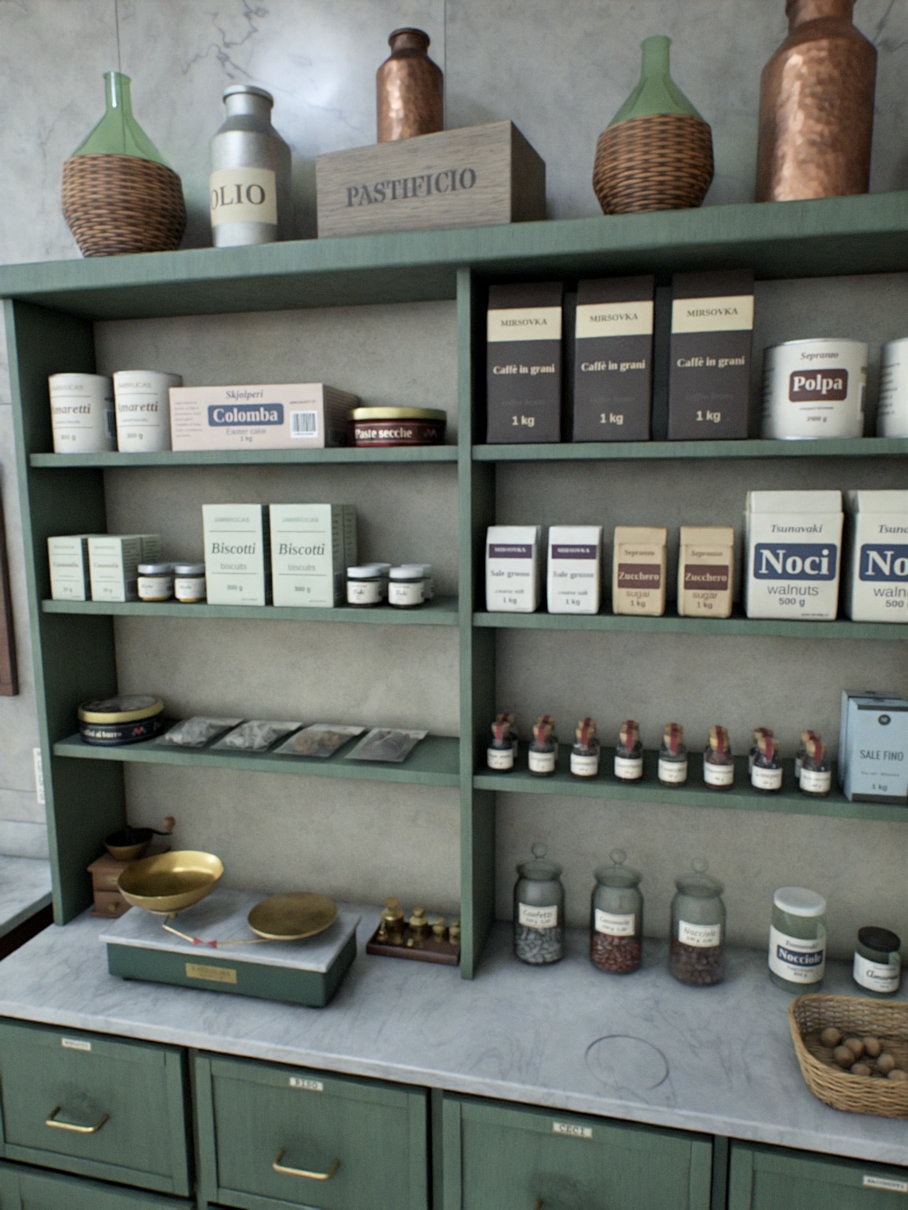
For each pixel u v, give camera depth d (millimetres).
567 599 1439
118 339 1804
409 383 1669
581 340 1375
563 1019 1455
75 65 1752
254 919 1532
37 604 1673
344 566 1597
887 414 1323
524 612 1464
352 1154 1405
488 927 1718
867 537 1316
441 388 1655
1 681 2006
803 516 1330
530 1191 1336
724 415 1338
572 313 1576
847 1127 1206
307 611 1548
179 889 1644
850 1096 1254
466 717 1496
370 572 1524
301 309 1699
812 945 1502
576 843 1727
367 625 1766
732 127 1480
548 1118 1304
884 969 1495
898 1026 1429
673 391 1351
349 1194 1419
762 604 1368
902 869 1582
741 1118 1225
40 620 1682
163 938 1541
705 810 1654
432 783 1539
